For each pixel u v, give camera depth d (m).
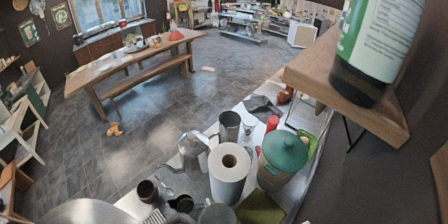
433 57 0.074
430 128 0.068
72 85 1.473
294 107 0.929
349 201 0.183
